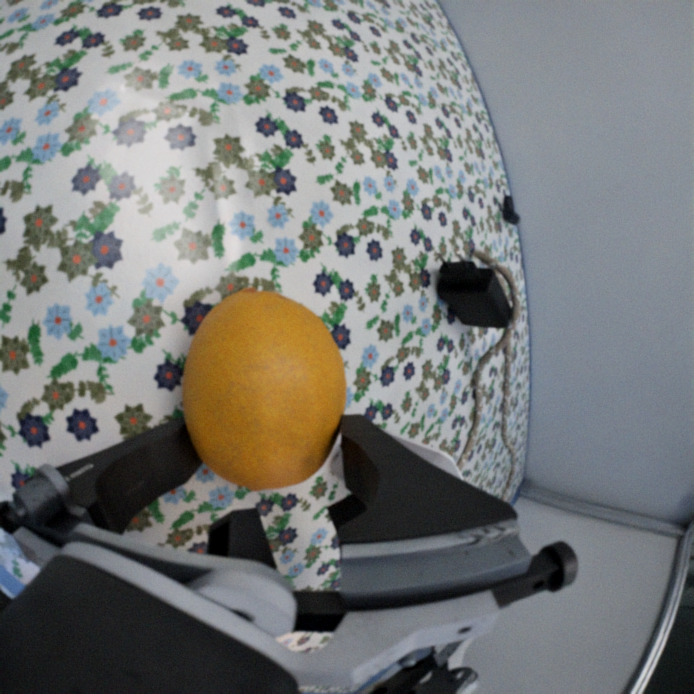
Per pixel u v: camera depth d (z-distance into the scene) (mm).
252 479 108
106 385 115
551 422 582
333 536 229
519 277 458
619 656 194
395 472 84
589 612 343
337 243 199
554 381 535
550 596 436
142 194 114
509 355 428
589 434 514
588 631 302
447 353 310
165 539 135
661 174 219
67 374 100
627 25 107
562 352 495
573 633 320
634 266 323
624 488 476
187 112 118
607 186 298
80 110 77
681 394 317
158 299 129
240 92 134
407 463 88
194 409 104
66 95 67
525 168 381
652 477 406
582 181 325
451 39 287
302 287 185
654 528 394
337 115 183
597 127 258
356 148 199
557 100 276
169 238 128
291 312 118
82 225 97
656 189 238
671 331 306
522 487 704
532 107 310
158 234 124
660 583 276
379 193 220
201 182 134
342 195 197
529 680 268
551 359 520
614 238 330
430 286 276
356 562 53
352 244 208
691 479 317
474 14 253
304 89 162
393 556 53
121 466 87
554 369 524
